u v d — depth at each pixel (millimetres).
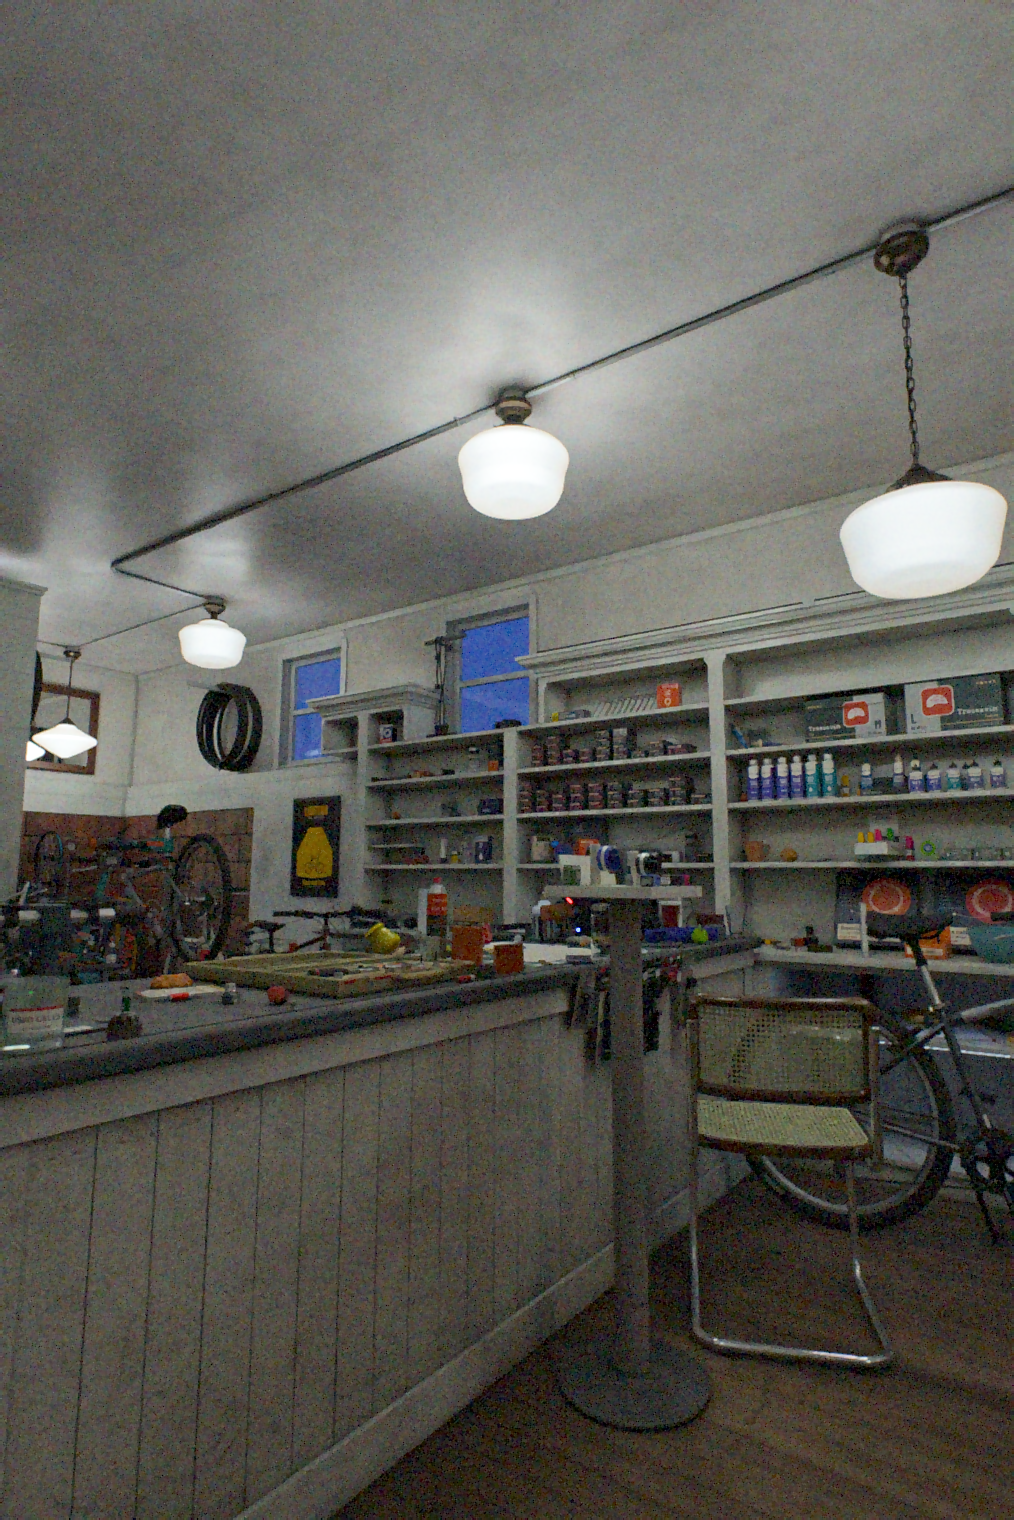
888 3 1723
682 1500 1492
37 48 1823
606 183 2173
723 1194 2920
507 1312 1908
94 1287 1166
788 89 1912
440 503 4044
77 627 6097
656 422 3315
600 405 3197
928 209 2253
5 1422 1057
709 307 2644
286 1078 1445
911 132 2021
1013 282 2528
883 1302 2189
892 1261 2422
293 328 2754
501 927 4255
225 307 2653
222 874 3877
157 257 2439
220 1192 1337
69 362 2941
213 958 3900
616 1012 1925
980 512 2043
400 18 1756
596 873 1931
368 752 5297
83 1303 1153
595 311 2665
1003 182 2165
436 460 3625
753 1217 2732
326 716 5549
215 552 4669
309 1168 1486
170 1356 1249
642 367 2957
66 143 2060
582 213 2271
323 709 5544
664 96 1930
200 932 6445
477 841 4790
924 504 2050
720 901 3789
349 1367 1523
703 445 3491
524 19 1758
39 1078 1092
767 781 3739
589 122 1997
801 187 2183
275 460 3631
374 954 2165
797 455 3571
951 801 3463
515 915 4455
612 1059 1926
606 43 1808
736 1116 2272
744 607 4183
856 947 3540
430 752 5322
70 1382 1131
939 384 3053
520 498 3008
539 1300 1993
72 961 4001
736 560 4238
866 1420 1713
